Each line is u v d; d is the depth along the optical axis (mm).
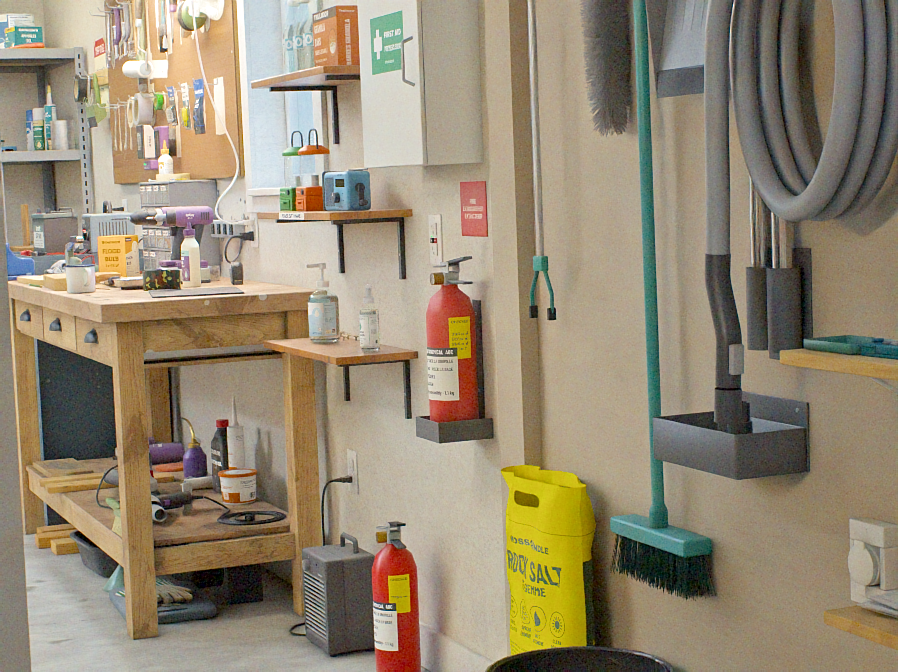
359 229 4587
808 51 2710
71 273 5134
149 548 4733
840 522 2719
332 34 4288
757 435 2740
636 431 3295
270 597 5165
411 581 4205
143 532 4724
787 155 2624
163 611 4937
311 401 4884
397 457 4449
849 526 2698
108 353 4818
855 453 2671
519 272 3629
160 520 4997
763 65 2653
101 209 7450
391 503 4511
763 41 2650
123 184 7041
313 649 4569
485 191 3840
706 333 3042
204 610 4931
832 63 2655
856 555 2614
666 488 3207
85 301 4777
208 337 4781
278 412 5347
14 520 3263
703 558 3055
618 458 3368
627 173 3258
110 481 5603
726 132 2635
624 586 3382
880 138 2420
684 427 2865
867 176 2457
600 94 3195
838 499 2719
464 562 4098
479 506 3995
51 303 5235
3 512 3254
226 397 5869
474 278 3932
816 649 2802
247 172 5414
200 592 5139
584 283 3447
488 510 3950
